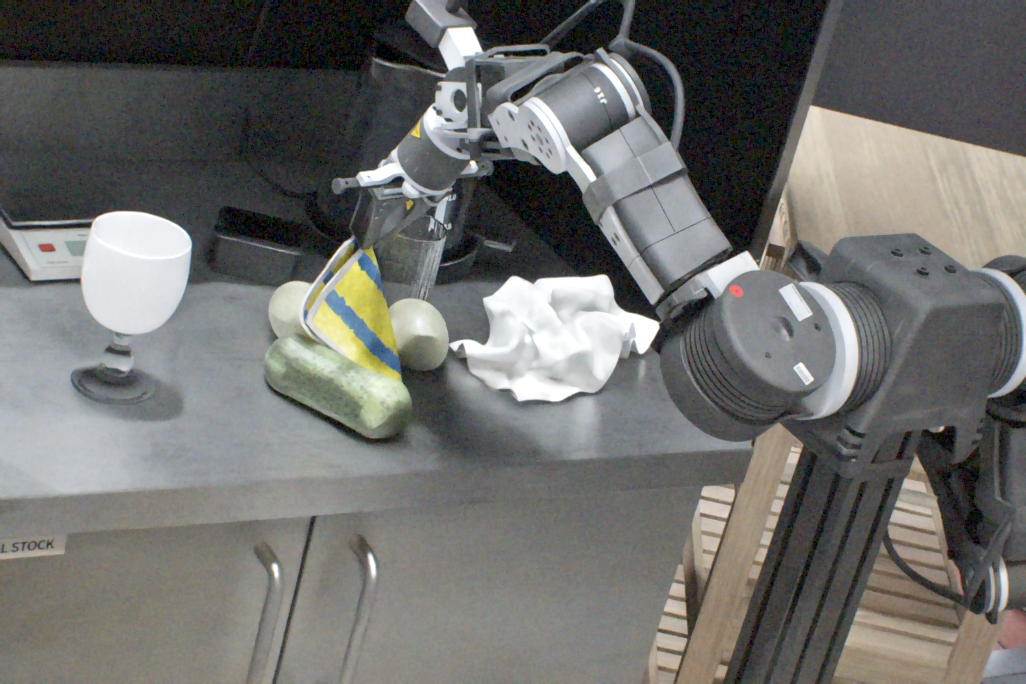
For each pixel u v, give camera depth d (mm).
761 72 2940
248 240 2358
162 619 2159
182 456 2071
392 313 2290
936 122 4162
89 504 1994
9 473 1983
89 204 2376
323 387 2165
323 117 2645
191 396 2162
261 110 2603
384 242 2209
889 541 2177
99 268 2058
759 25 2902
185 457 2070
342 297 2207
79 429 2069
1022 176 3321
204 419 2133
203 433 2112
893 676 3158
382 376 2166
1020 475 2044
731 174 2999
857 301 1878
